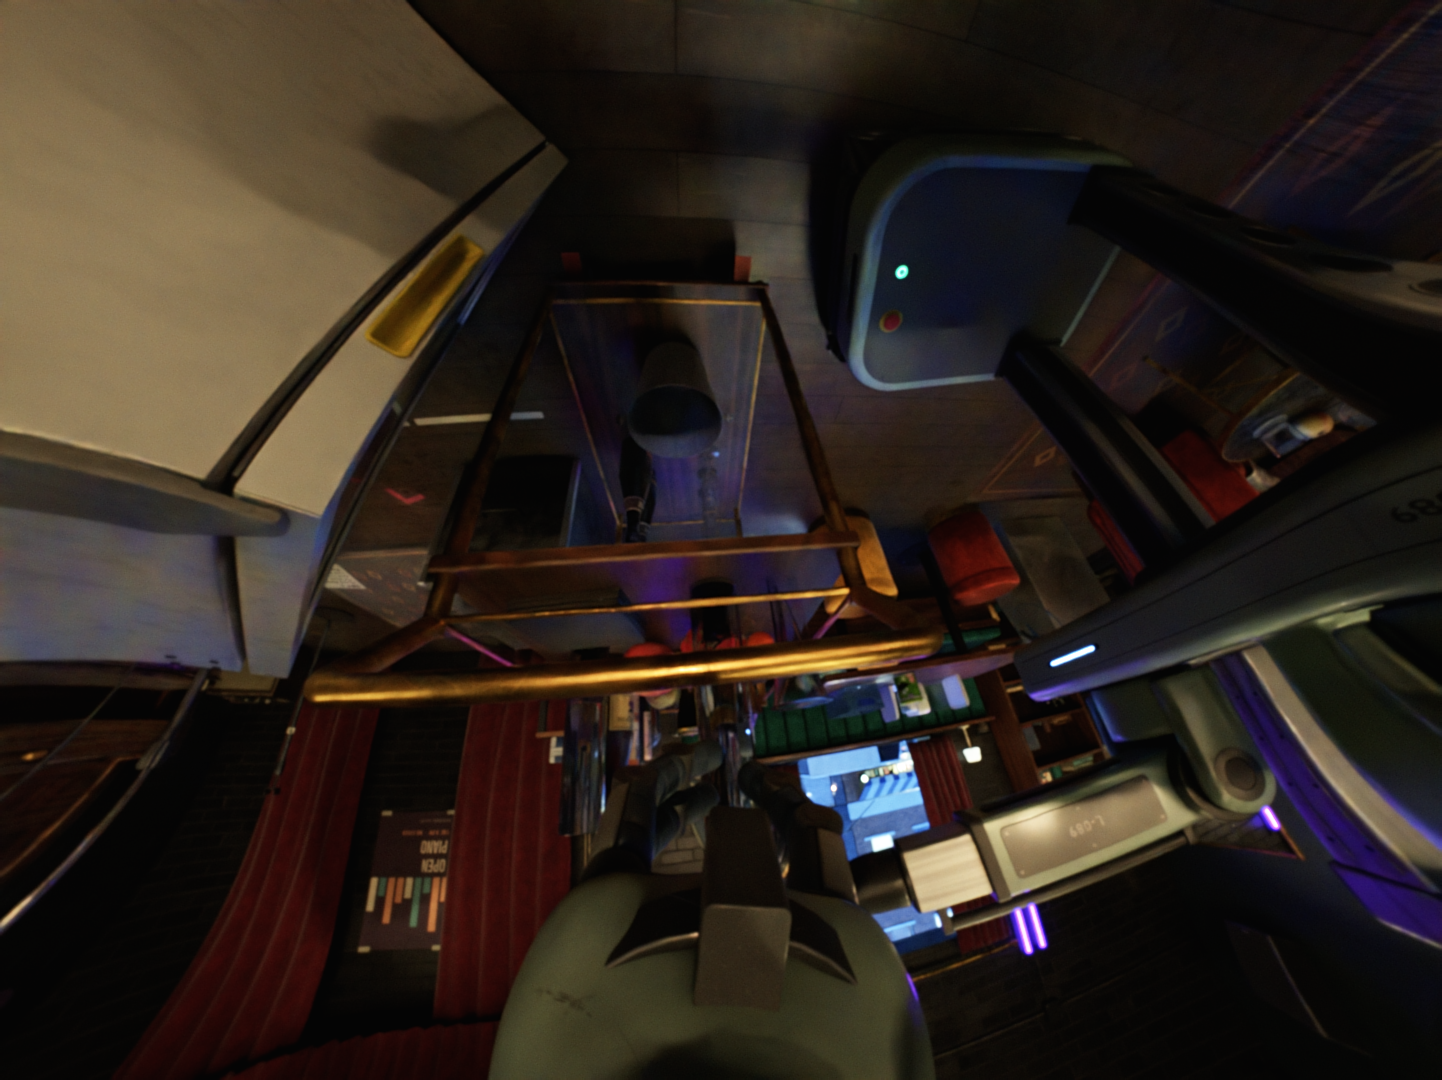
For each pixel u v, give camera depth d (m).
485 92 0.476
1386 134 0.660
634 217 0.726
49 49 0.152
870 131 0.596
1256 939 1.719
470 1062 1.455
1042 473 1.735
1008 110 0.608
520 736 2.439
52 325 0.118
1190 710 0.361
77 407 0.115
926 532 2.040
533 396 1.056
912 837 0.443
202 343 0.149
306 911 1.715
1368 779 0.264
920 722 2.818
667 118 0.593
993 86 0.575
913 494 1.759
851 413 1.281
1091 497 1.642
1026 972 2.009
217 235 0.167
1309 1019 1.541
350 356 0.212
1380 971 1.524
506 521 1.128
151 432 0.127
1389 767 0.253
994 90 0.581
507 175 0.462
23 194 0.128
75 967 1.617
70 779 1.452
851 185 0.637
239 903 1.660
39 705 1.403
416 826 2.166
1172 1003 1.918
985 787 2.661
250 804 2.037
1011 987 1.963
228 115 0.192
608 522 1.635
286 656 0.334
